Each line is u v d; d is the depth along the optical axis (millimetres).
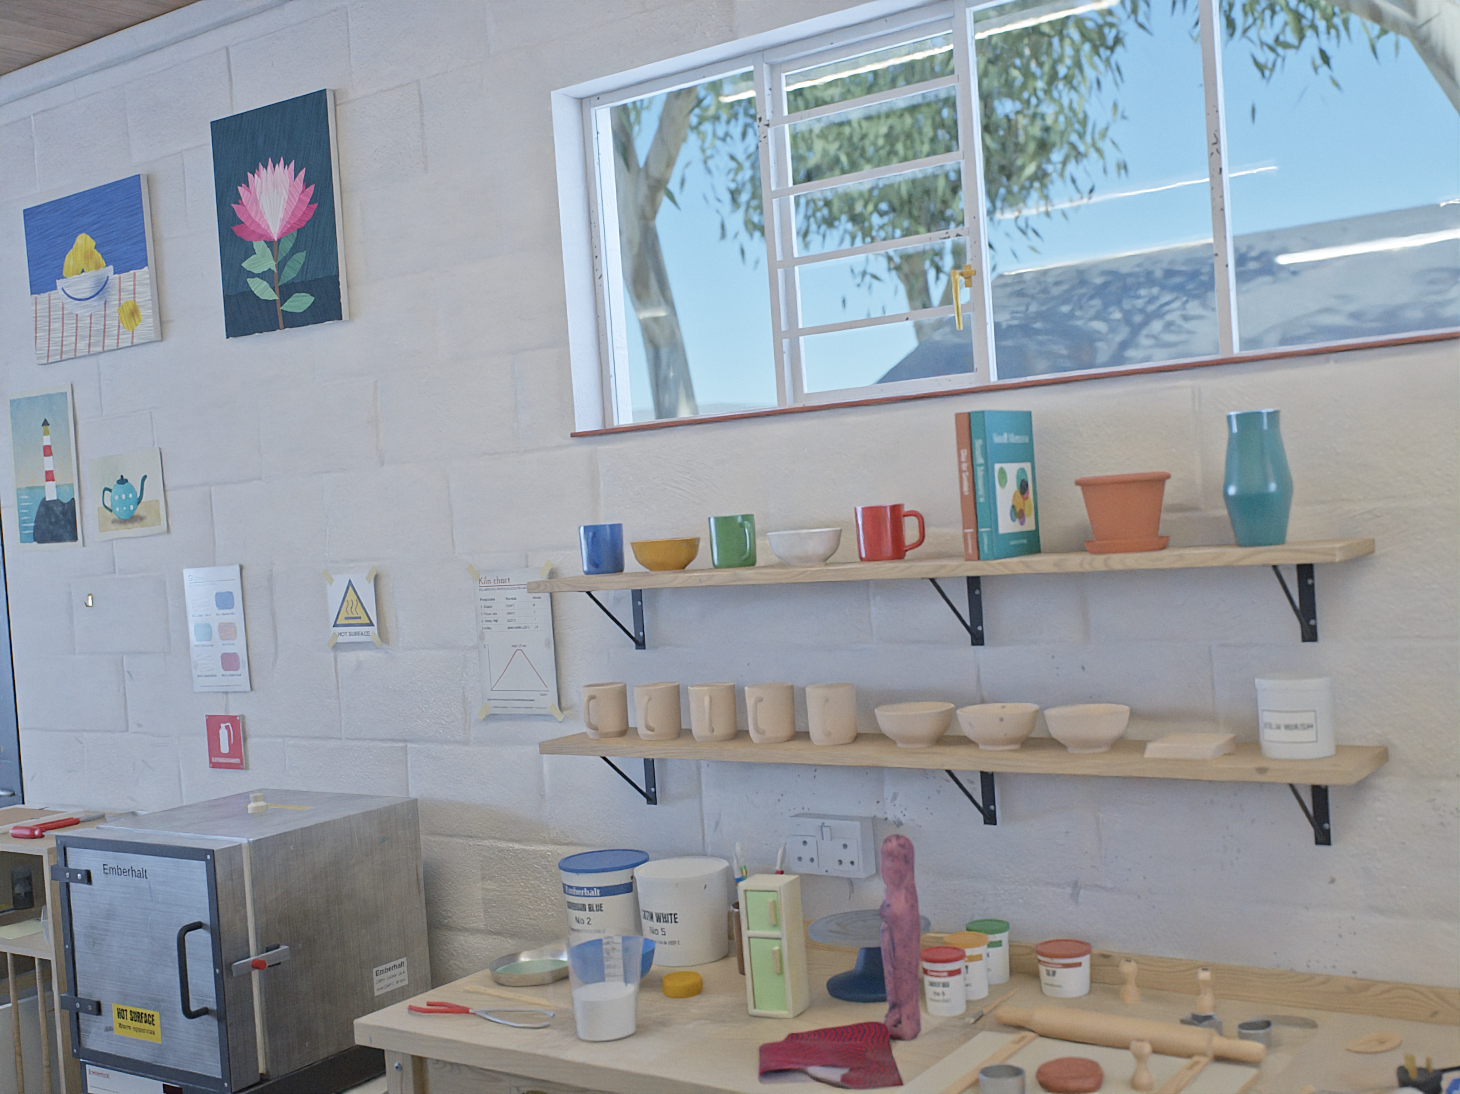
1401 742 2342
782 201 3042
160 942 3095
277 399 3717
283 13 3626
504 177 3275
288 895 3115
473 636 3404
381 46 3455
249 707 3845
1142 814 2577
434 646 3475
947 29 2826
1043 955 2546
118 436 4074
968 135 2784
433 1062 2635
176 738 4015
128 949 3156
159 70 3898
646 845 3169
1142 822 2577
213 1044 3019
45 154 4177
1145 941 2587
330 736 3685
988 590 2704
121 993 3178
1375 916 2381
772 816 2990
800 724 2939
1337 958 2414
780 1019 2532
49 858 3723
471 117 3319
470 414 3371
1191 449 2494
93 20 3815
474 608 3398
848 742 2735
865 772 2870
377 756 3596
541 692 3285
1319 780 2202
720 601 3029
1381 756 2308
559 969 2825
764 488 2960
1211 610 2491
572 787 3270
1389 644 2345
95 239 4036
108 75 4006
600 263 3269
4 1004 4160
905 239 2864
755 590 2982
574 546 3229
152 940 3110
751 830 3020
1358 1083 2102
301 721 3739
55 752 4321
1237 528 2314
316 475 3659
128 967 3160
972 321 2830
